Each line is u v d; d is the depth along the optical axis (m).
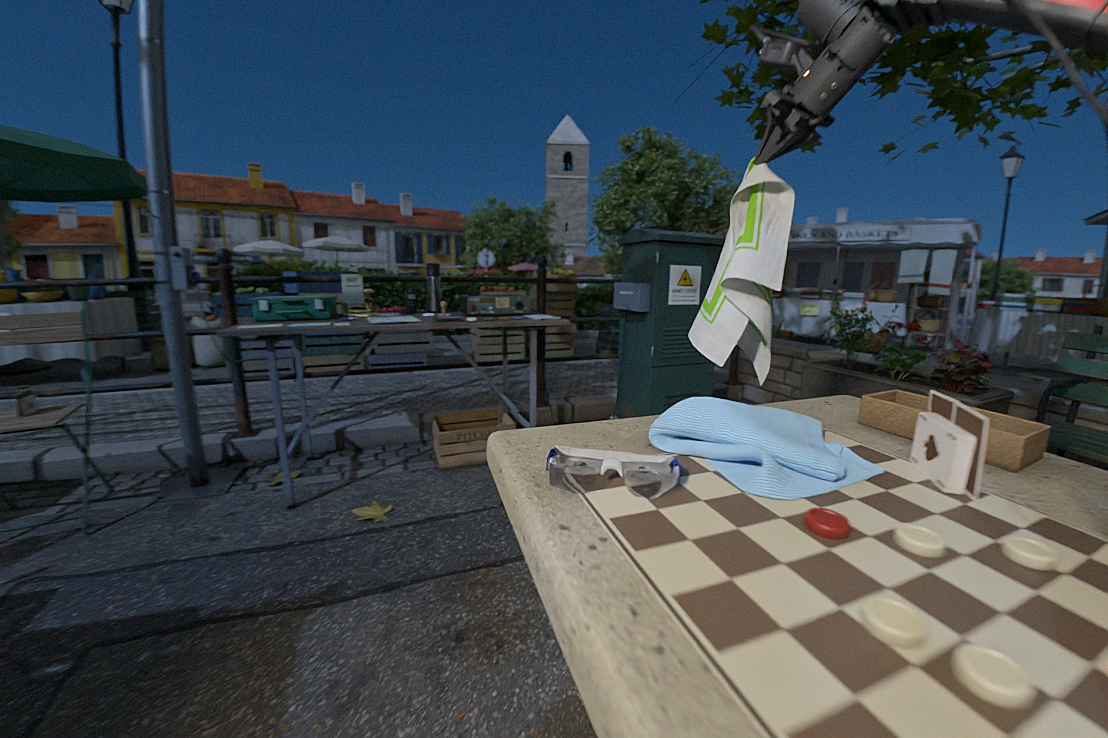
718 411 0.485
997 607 0.251
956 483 0.400
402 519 1.649
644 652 0.231
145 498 1.706
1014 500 0.387
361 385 3.236
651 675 0.217
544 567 0.322
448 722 0.867
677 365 2.268
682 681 0.213
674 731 0.187
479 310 2.095
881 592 0.272
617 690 0.212
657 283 2.114
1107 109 0.308
